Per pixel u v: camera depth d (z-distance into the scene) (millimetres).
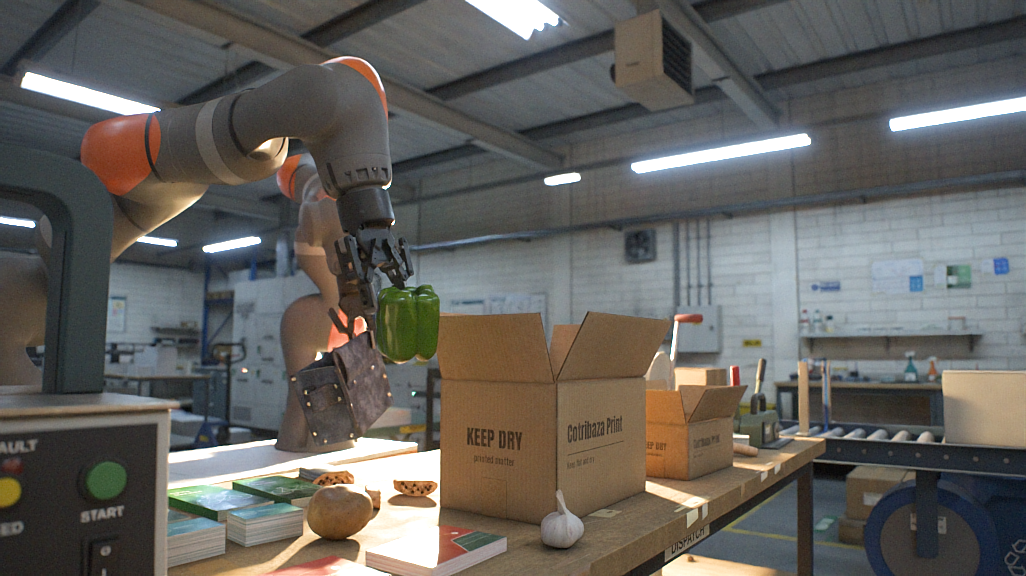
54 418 471
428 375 3365
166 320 11215
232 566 732
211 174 944
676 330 2008
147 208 1064
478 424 1022
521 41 5430
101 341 621
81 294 608
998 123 5450
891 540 1962
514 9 2960
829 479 5635
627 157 5643
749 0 4561
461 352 1030
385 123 897
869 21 4954
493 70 5992
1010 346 5291
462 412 1043
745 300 6725
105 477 491
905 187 5594
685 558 2591
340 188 862
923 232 5762
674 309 7142
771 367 6511
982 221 5482
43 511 460
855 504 3711
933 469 1780
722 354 6830
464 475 1031
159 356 6314
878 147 6042
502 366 993
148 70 5892
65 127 7317
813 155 6407
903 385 5183
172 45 5379
